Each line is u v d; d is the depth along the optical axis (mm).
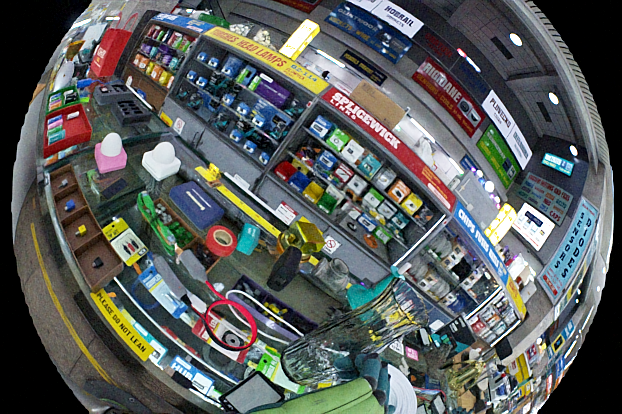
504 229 1508
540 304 1452
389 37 6448
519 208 6205
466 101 6655
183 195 361
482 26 3878
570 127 2441
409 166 1406
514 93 5592
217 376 189
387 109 1458
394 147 1407
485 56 5441
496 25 3020
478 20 3728
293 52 1405
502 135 6554
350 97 1409
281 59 1356
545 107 3913
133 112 420
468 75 6101
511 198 6992
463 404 302
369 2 5816
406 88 7061
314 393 105
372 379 115
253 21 6946
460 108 6854
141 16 1133
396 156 1394
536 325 1295
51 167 136
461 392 351
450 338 497
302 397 101
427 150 1579
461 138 7068
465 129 7111
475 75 5986
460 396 338
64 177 168
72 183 185
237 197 517
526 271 1714
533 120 5461
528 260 4558
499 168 7186
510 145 6569
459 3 3625
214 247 343
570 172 3089
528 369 1648
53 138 134
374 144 1387
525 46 2320
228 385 187
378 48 6761
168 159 371
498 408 300
